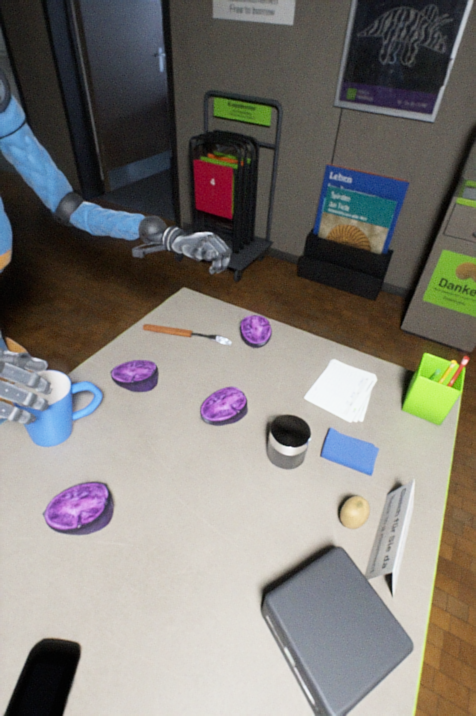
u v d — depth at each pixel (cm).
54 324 211.9
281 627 44.2
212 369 84.2
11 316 214.7
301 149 236.4
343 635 43.9
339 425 74.7
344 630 44.2
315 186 245.0
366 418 76.5
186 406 75.8
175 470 65.0
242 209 244.8
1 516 57.1
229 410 71.3
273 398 78.9
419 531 59.6
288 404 78.0
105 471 63.9
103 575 52.1
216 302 103.9
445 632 113.9
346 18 191.0
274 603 45.9
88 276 251.8
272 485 64.1
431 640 112.1
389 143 212.1
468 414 181.5
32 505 58.7
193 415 74.2
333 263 256.3
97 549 54.6
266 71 221.4
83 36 291.6
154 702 42.7
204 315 99.1
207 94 236.8
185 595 50.9
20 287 237.0
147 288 245.5
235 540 56.8
